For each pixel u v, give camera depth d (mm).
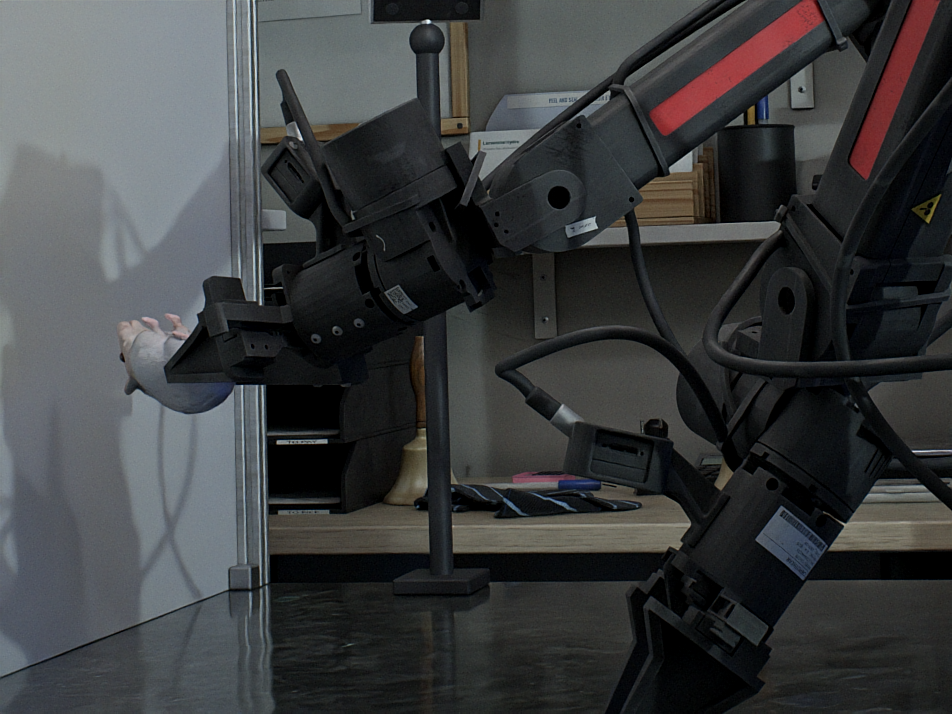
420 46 1713
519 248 1221
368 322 1243
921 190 992
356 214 1231
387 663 1372
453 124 2429
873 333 1021
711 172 2362
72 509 1475
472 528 1922
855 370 924
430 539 1688
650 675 995
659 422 2142
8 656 1379
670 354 1049
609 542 1895
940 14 955
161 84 1653
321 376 1320
